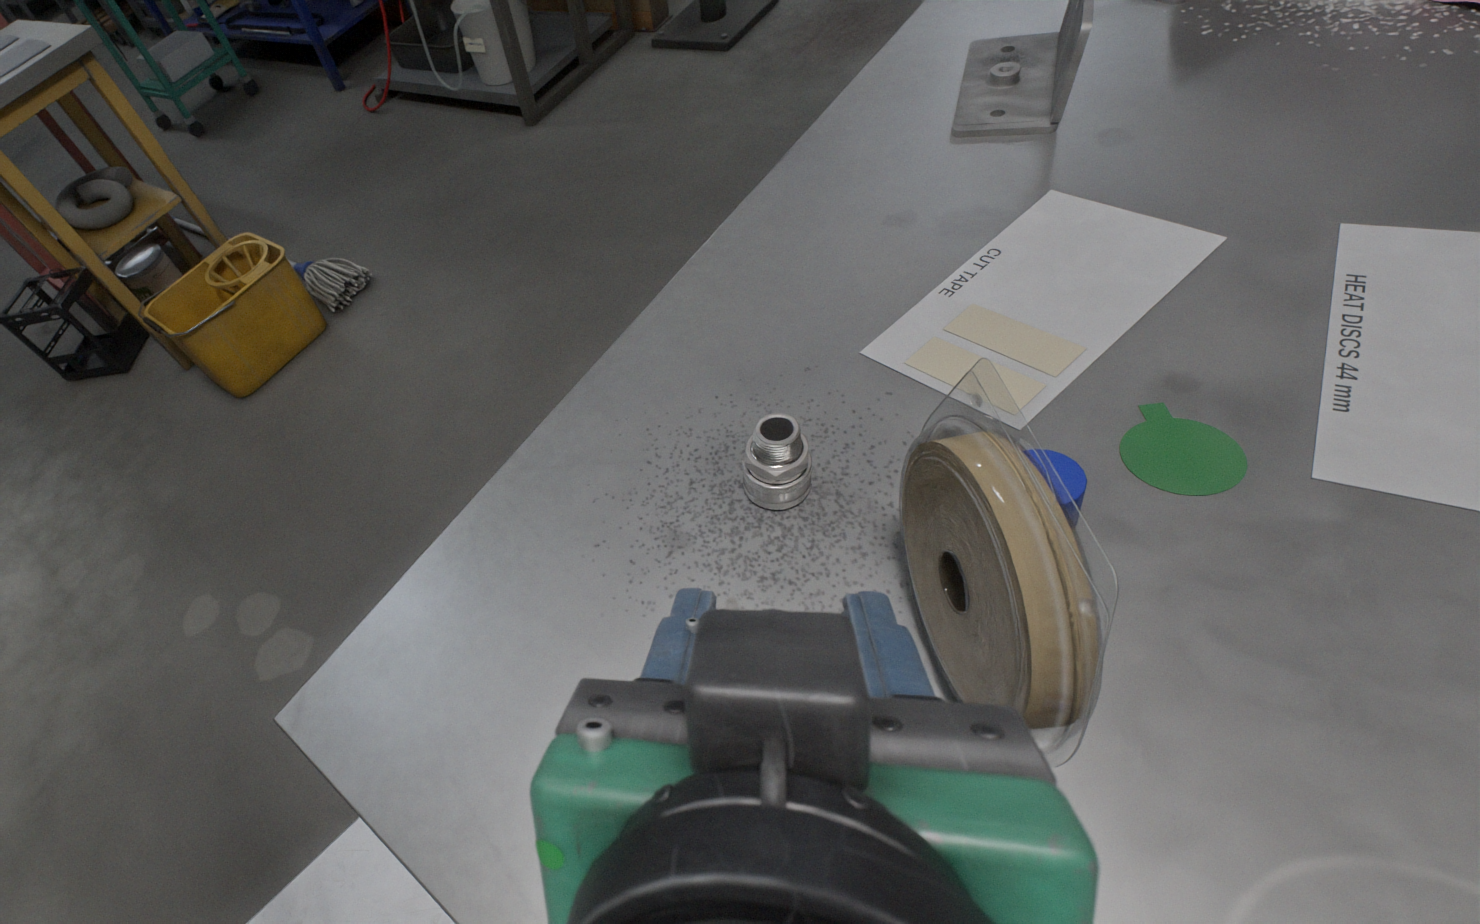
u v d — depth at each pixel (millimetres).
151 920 1249
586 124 2409
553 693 332
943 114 493
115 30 4703
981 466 217
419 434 1766
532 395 1730
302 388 2015
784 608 324
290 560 1647
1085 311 367
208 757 1406
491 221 2232
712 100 2266
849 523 338
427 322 2024
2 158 1691
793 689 100
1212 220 378
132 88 4176
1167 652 271
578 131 2397
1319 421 302
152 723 1493
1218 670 263
